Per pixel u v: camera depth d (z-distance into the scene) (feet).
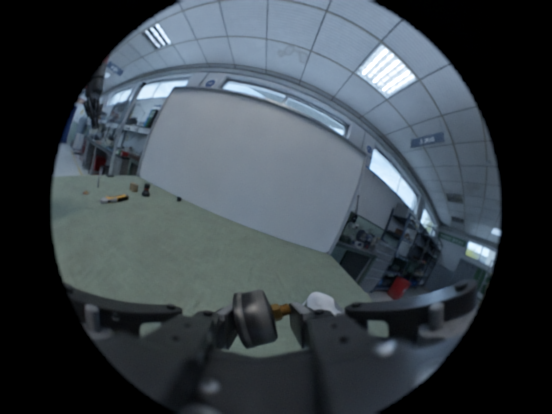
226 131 2.327
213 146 2.358
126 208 0.959
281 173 2.596
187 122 2.158
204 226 1.835
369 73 2.214
